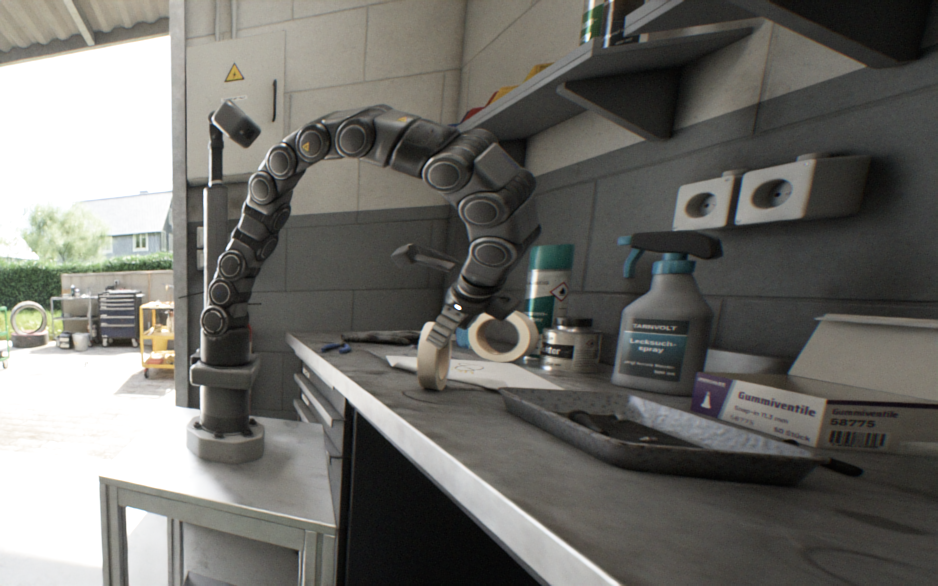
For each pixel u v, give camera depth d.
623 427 0.447
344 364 0.824
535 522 0.289
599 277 0.811
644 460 0.350
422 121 0.418
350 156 0.474
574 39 0.870
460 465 0.378
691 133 0.654
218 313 0.721
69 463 2.213
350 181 1.401
